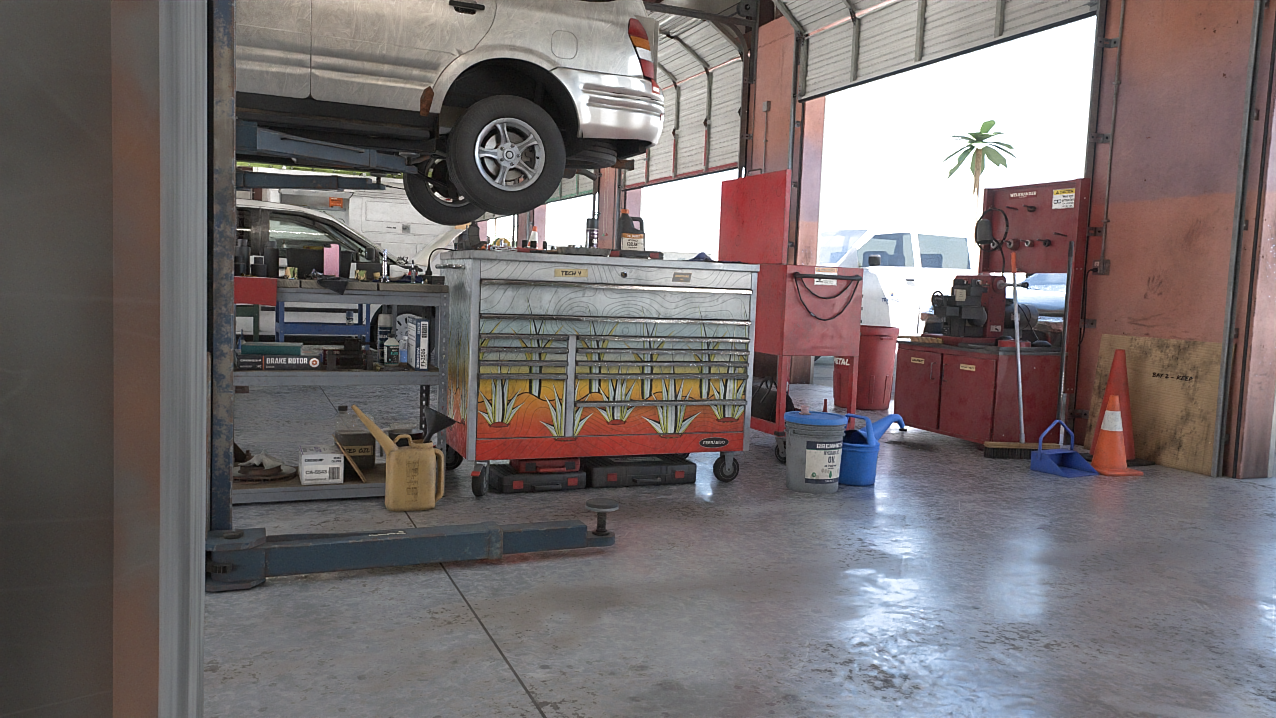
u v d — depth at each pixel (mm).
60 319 146
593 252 4439
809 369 10106
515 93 6183
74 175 145
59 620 150
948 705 2331
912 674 2510
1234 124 5604
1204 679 2567
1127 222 6259
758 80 10701
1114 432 5558
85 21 144
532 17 5827
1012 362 6073
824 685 2416
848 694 2368
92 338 148
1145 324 6130
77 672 151
